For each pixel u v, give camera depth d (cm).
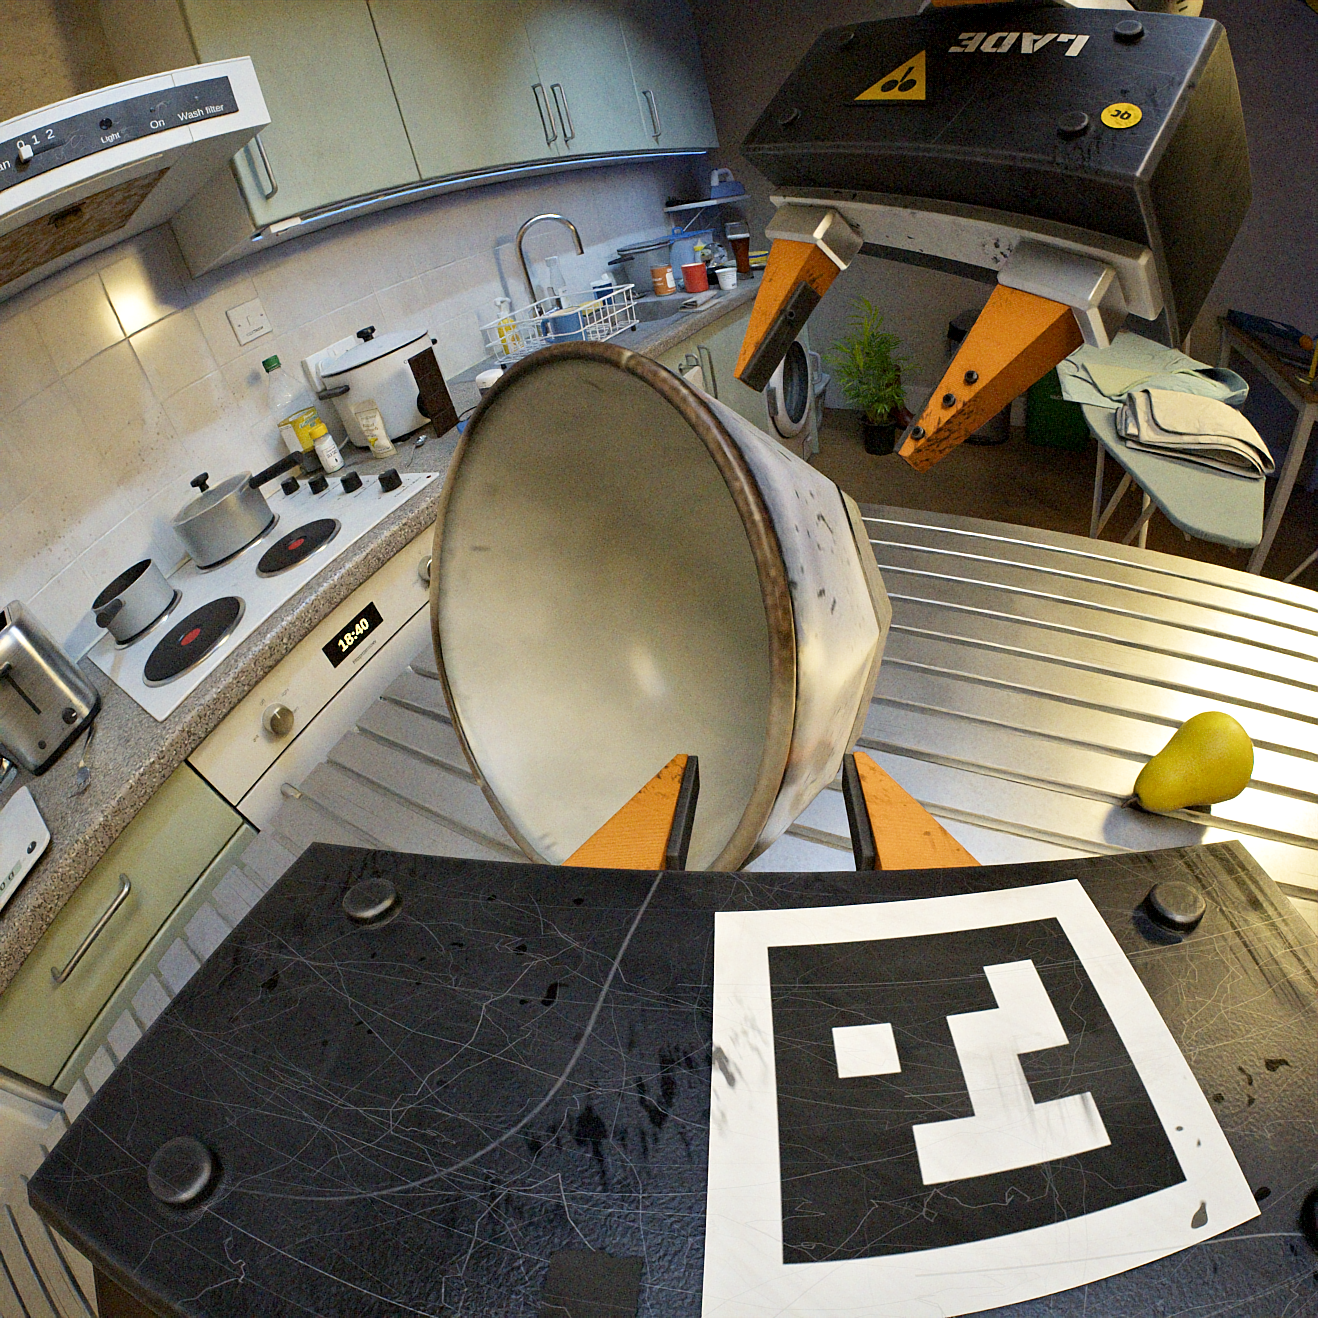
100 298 69.6
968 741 42.6
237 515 89.3
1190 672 41.6
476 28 84.7
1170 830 33.2
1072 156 6.4
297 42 57.8
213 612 76.2
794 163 11.9
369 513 88.3
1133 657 44.3
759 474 8.5
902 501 228.8
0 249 37.7
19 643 54.8
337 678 82.5
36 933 44.0
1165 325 8.7
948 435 10.8
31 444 67.7
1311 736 33.7
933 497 227.4
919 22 8.5
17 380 61.5
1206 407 68.4
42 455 70.2
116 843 55.2
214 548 88.9
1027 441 250.3
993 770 40.8
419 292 133.8
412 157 88.7
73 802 54.4
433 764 53.5
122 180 44.7
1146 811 35.8
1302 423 118.3
